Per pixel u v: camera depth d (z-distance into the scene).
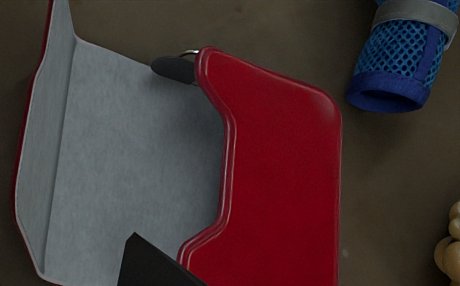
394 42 0.562
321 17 0.600
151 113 0.515
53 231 0.463
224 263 0.467
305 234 0.496
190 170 0.516
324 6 0.604
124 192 0.493
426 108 0.619
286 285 0.481
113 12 0.528
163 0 0.546
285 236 0.489
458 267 0.537
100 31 0.520
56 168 0.472
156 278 0.103
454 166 0.615
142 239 0.120
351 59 0.601
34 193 0.421
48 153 0.448
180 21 0.547
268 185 0.493
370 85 0.557
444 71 0.637
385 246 0.569
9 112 0.481
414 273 0.573
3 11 0.496
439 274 0.582
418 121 0.612
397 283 0.565
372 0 0.625
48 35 0.431
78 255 0.468
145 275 0.107
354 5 0.616
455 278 0.541
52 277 0.457
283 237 0.488
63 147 0.479
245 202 0.483
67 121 0.485
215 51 0.502
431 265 0.581
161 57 0.509
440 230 0.593
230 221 0.475
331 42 0.597
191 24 0.550
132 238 0.125
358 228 0.563
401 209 0.583
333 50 0.596
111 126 0.499
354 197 0.569
